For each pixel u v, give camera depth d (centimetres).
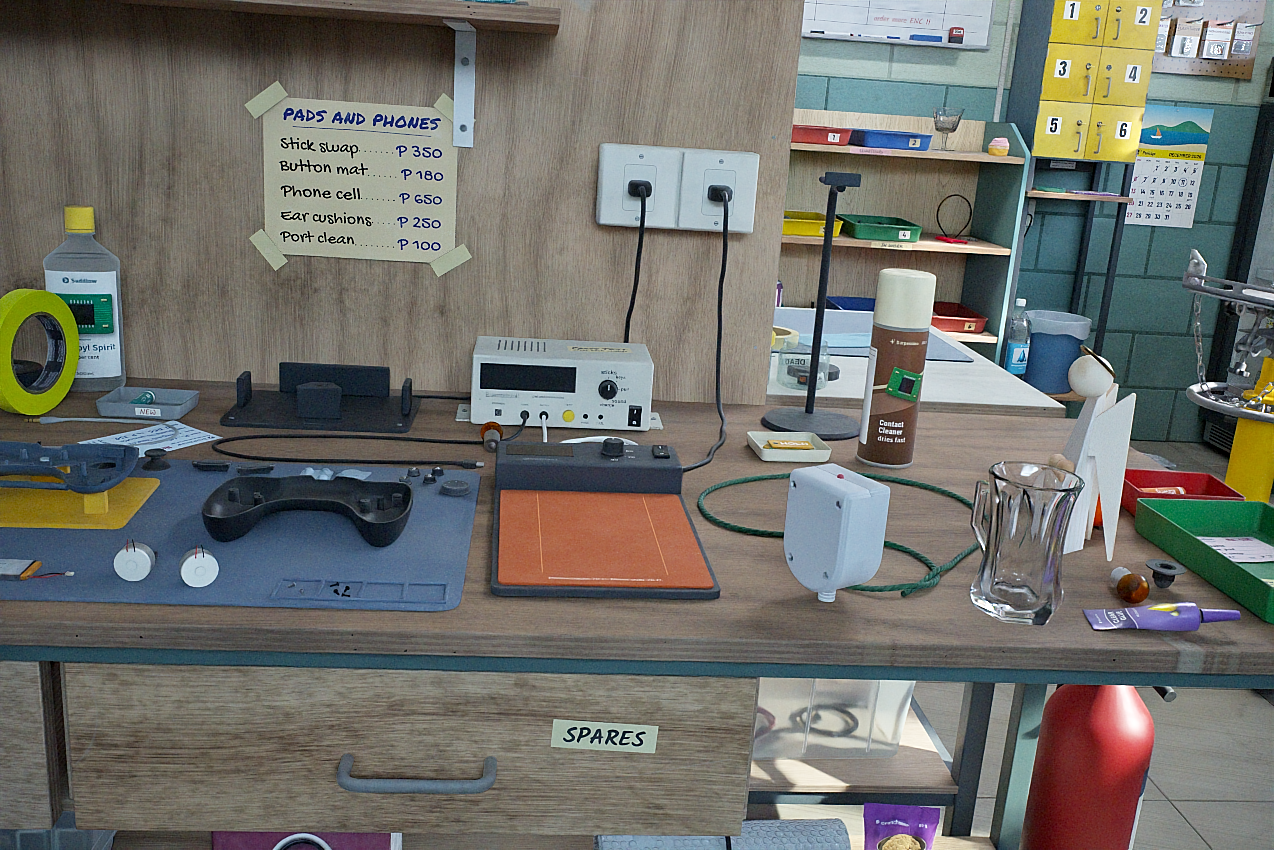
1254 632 85.6
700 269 136.0
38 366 126.4
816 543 83.3
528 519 95.4
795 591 87.3
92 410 120.3
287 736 81.6
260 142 128.4
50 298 117.2
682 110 130.9
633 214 129.2
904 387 116.7
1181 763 212.2
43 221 128.9
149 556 80.7
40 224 129.0
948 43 379.4
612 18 127.7
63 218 129.0
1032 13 375.0
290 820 83.4
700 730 84.0
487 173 131.2
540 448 106.1
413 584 83.2
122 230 129.8
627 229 134.1
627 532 94.0
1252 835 191.7
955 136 392.9
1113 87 367.9
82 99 125.8
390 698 81.4
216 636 76.0
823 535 82.6
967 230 401.9
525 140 130.5
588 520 96.0
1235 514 106.3
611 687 82.5
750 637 79.3
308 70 126.8
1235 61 392.6
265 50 125.9
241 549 87.3
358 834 127.4
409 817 84.1
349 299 133.8
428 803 83.9
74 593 78.3
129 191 128.8
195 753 81.4
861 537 81.9
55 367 120.2
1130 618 84.5
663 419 131.4
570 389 123.2
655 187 128.5
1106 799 154.7
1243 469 273.7
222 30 125.0
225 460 105.4
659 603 83.6
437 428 122.2
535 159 131.2
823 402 147.2
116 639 75.5
